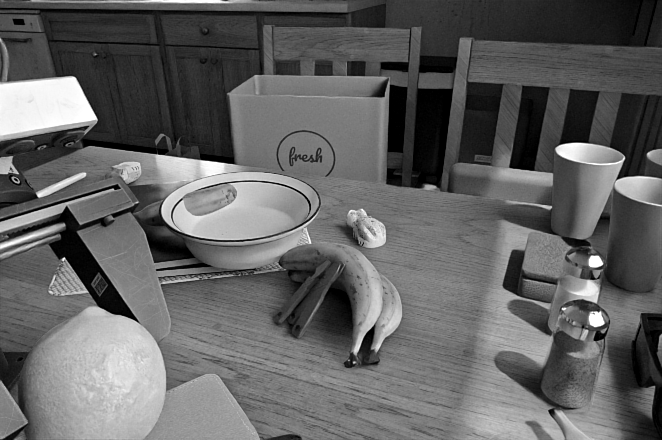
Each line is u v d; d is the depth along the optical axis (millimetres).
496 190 984
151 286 271
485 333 470
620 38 2437
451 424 377
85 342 213
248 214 627
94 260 260
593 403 393
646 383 394
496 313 496
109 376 209
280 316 483
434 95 2512
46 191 762
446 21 2688
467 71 1065
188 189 610
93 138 3164
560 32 2518
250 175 647
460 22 2665
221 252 517
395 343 459
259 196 641
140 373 219
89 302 524
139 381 218
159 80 2791
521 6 2531
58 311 511
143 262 275
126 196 283
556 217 628
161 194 710
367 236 610
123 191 283
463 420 380
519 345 454
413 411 389
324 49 1335
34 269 584
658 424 369
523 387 409
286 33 1344
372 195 757
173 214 561
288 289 539
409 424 378
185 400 370
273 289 540
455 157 1127
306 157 1075
